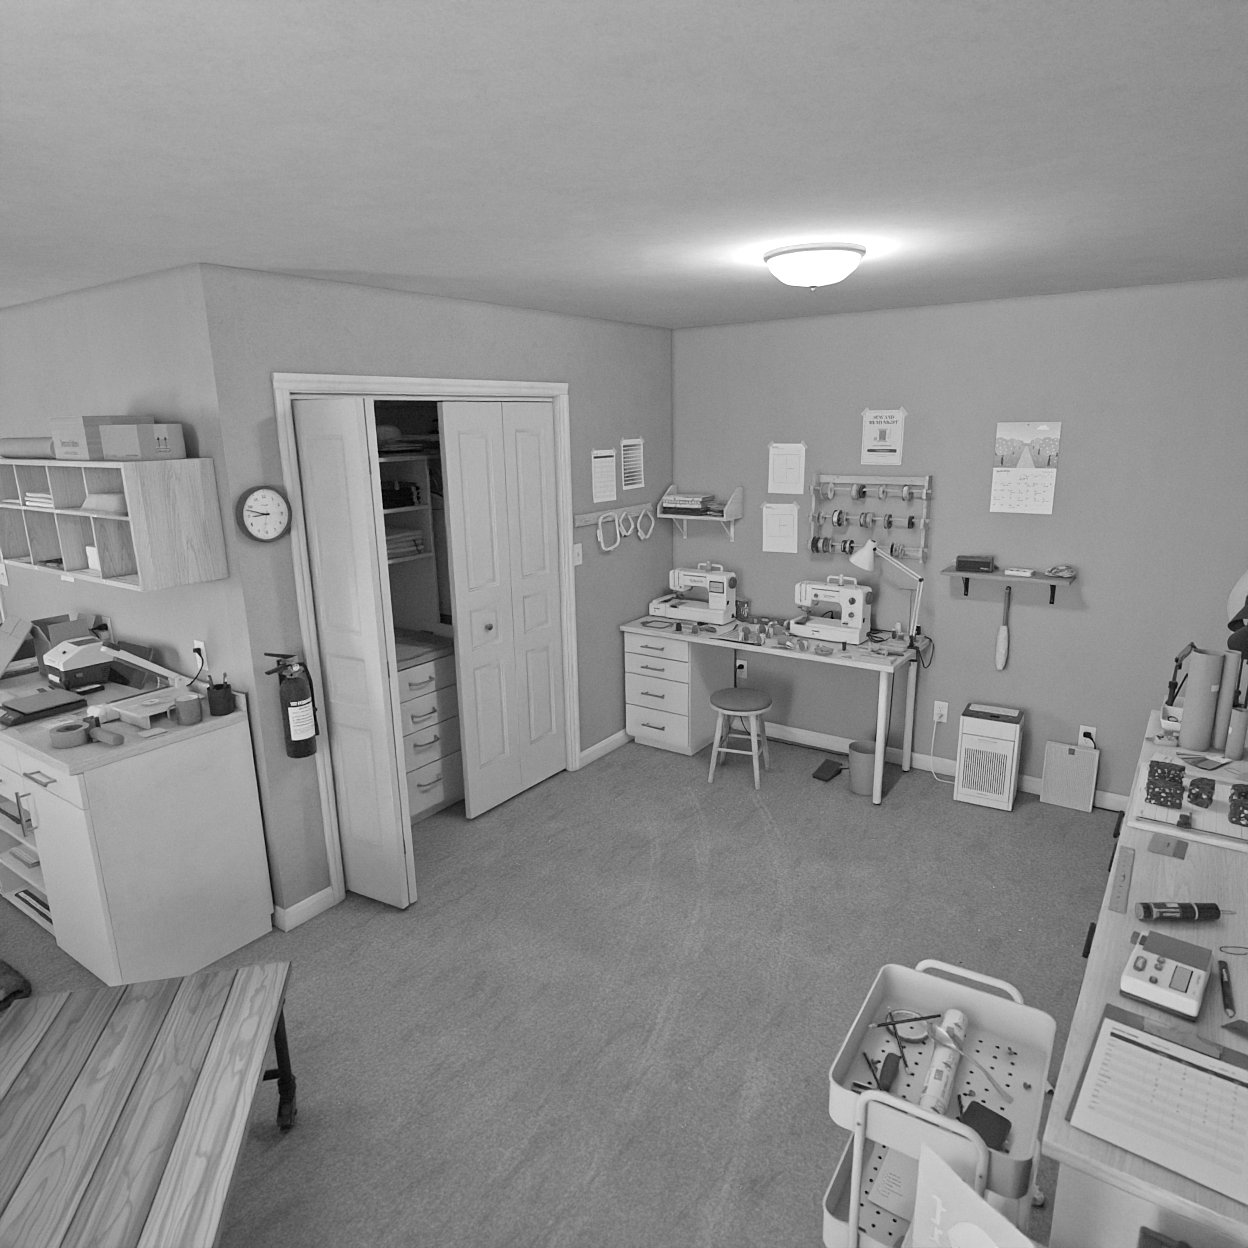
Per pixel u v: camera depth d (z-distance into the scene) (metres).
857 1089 1.572
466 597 3.888
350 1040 2.672
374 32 1.134
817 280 2.684
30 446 3.138
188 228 2.223
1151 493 3.746
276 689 3.101
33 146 1.559
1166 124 1.567
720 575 4.771
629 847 3.841
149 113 1.408
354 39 1.154
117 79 1.269
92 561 3.081
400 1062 2.575
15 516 3.409
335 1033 2.704
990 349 4.001
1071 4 1.096
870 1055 1.654
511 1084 2.481
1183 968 1.489
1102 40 1.205
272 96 1.347
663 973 2.963
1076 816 4.047
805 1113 2.356
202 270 2.693
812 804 4.229
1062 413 3.882
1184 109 1.490
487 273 2.986
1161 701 3.893
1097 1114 1.235
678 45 1.193
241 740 3.058
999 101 1.433
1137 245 2.719
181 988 2.219
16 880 3.433
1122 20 1.144
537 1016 2.762
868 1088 1.536
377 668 3.117
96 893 2.730
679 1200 2.102
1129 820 2.092
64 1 1.036
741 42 1.187
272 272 2.881
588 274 3.049
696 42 1.184
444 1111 2.388
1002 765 4.066
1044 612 4.104
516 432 4.037
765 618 4.966
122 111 1.397
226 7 1.058
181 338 2.835
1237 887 1.817
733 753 4.891
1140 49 1.238
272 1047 2.648
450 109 1.418
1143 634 3.878
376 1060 2.585
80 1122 1.796
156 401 3.015
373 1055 2.606
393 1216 2.075
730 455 4.914
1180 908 1.692
